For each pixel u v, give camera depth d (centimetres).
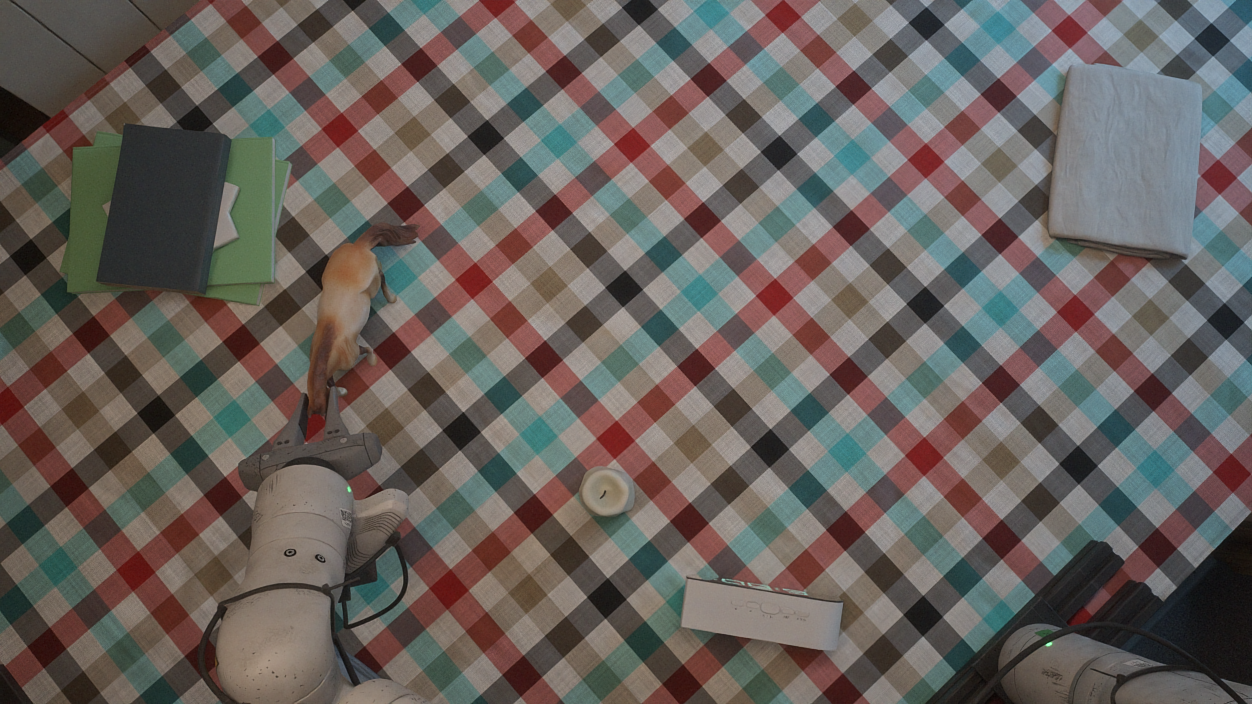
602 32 101.4
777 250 97.7
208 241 92.7
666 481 94.1
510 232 98.0
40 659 91.3
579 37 101.3
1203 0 102.1
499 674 91.2
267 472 71.5
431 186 98.7
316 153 99.3
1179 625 179.4
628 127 99.8
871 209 98.4
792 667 91.3
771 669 91.3
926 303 96.9
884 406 95.2
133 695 90.8
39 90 111.4
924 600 92.3
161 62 100.8
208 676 52.9
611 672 91.2
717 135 99.6
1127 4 102.0
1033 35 101.5
